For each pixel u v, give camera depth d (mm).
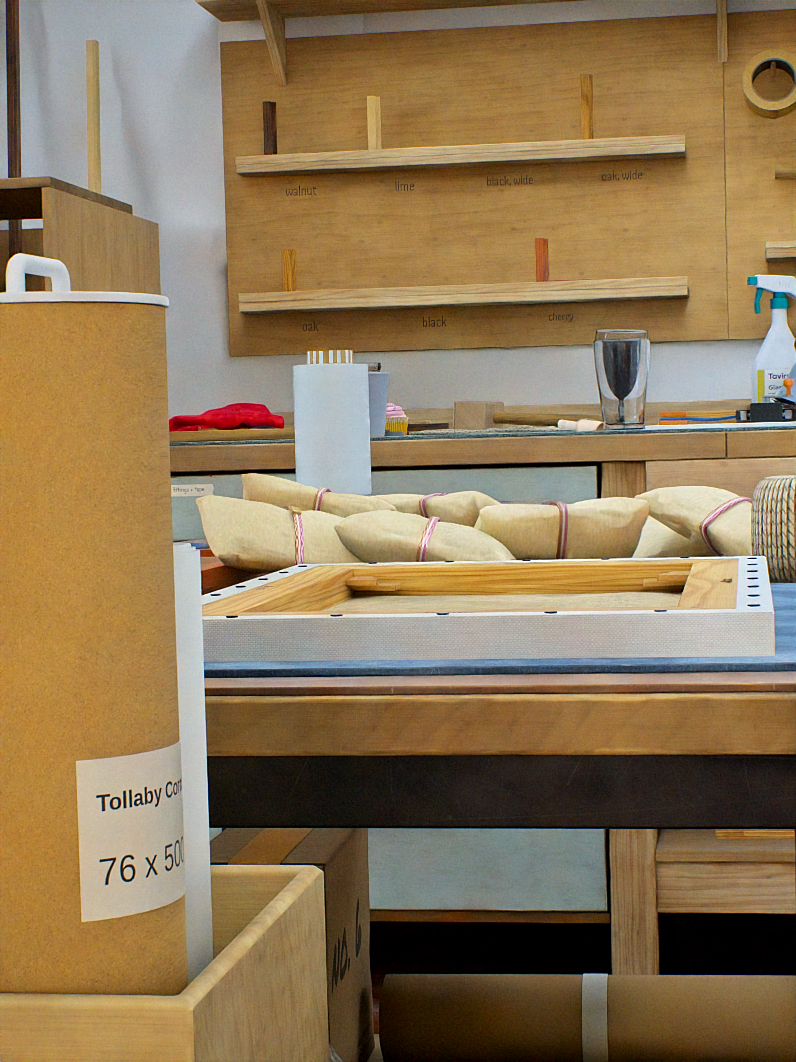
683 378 4004
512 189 4016
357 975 2080
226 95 4092
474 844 3291
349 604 1290
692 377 4001
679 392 4006
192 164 4129
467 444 3245
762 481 1427
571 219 4002
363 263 4069
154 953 674
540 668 946
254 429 3358
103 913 661
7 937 658
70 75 4157
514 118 4008
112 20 4137
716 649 961
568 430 3346
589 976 2079
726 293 3964
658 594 1270
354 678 950
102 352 655
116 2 4134
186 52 4118
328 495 1629
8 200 3657
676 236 3973
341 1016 1981
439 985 2082
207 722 929
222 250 4129
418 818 962
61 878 657
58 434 650
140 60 4133
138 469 666
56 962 658
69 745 655
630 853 3271
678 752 898
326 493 1635
